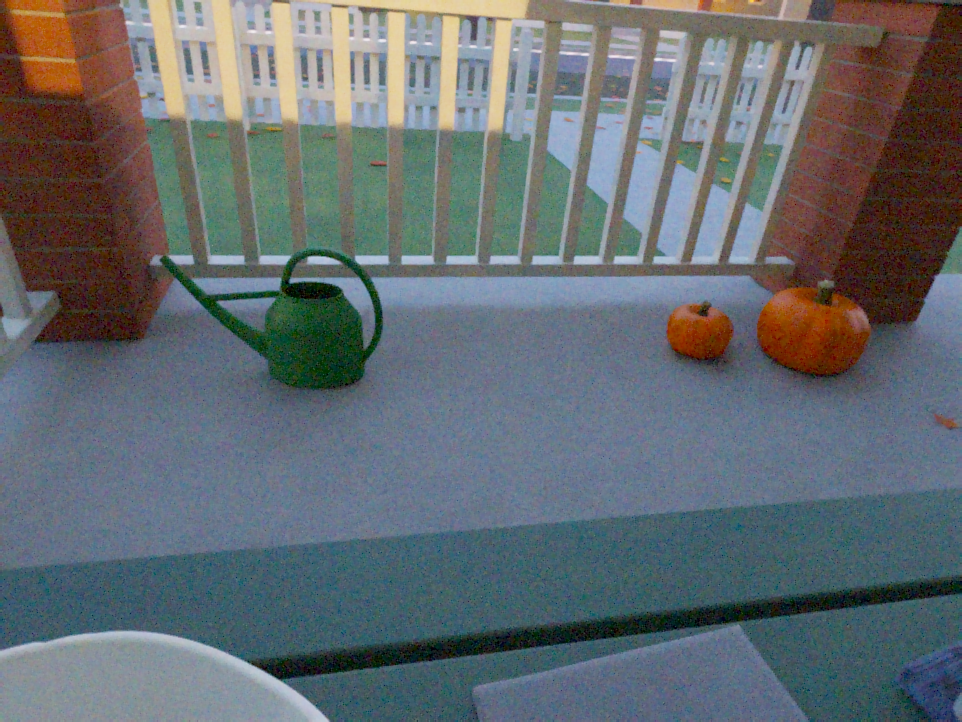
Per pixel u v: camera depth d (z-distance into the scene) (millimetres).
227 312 1352
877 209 1680
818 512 515
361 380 1421
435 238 1663
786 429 1386
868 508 524
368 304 1746
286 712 100
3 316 1402
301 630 388
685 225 1806
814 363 1552
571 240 1739
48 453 1139
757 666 384
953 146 1621
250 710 107
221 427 1240
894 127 1564
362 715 346
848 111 1694
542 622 406
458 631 395
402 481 1149
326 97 5394
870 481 1253
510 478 1178
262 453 1184
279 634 384
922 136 1592
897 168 1625
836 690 381
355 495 1109
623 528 483
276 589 411
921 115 1560
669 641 393
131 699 113
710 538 481
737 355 1660
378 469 1171
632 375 1531
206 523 1028
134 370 1385
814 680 386
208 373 1397
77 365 1384
